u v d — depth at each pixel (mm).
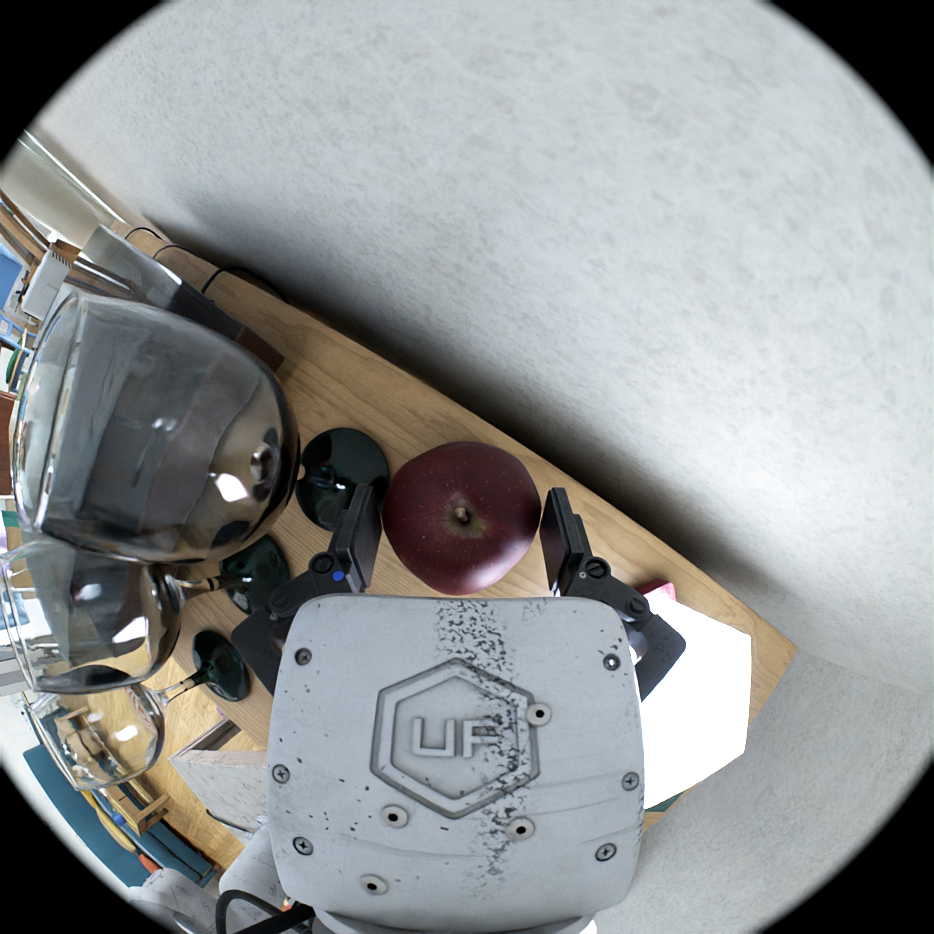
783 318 70
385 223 165
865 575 107
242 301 262
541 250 127
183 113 75
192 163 148
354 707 63
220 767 269
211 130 100
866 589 112
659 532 430
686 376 138
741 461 158
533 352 222
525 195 100
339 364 246
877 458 63
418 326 303
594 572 114
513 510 142
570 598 91
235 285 266
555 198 94
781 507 156
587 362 190
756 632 202
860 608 131
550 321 176
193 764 267
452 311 235
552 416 312
